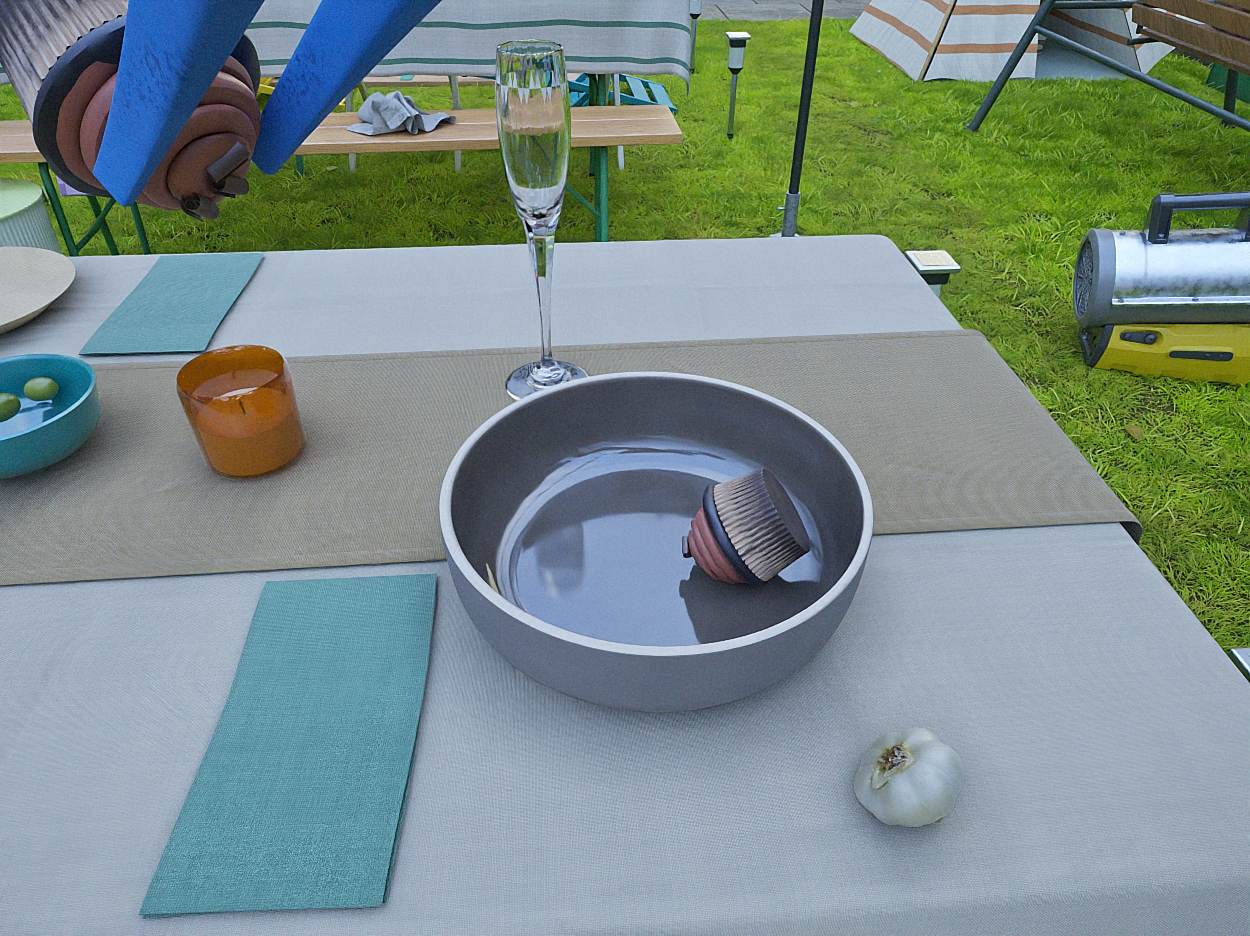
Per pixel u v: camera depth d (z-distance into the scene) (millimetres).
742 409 568
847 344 751
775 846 392
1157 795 414
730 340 755
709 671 401
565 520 552
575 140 2196
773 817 404
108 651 480
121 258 886
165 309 789
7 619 499
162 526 559
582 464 588
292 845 387
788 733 440
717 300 818
